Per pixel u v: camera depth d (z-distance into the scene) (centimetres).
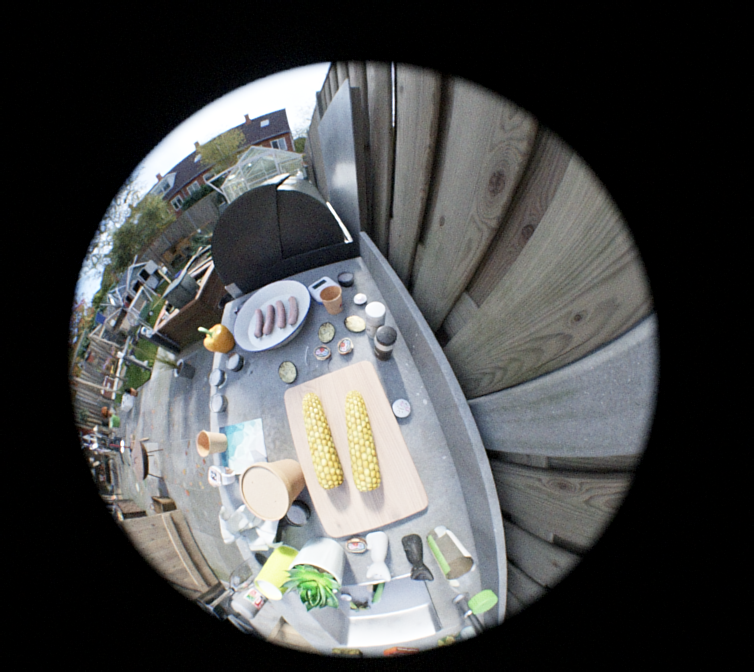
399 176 22.0
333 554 16.5
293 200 30.4
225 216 24.7
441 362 24.4
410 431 29.3
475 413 23.7
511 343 16.1
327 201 139.6
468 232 16.1
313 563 13.0
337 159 32.5
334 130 20.8
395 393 32.7
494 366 20.1
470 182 10.8
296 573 11.3
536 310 11.3
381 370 34.9
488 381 22.1
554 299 8.7
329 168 47.3
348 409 26.7
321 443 24.1
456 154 9.1
